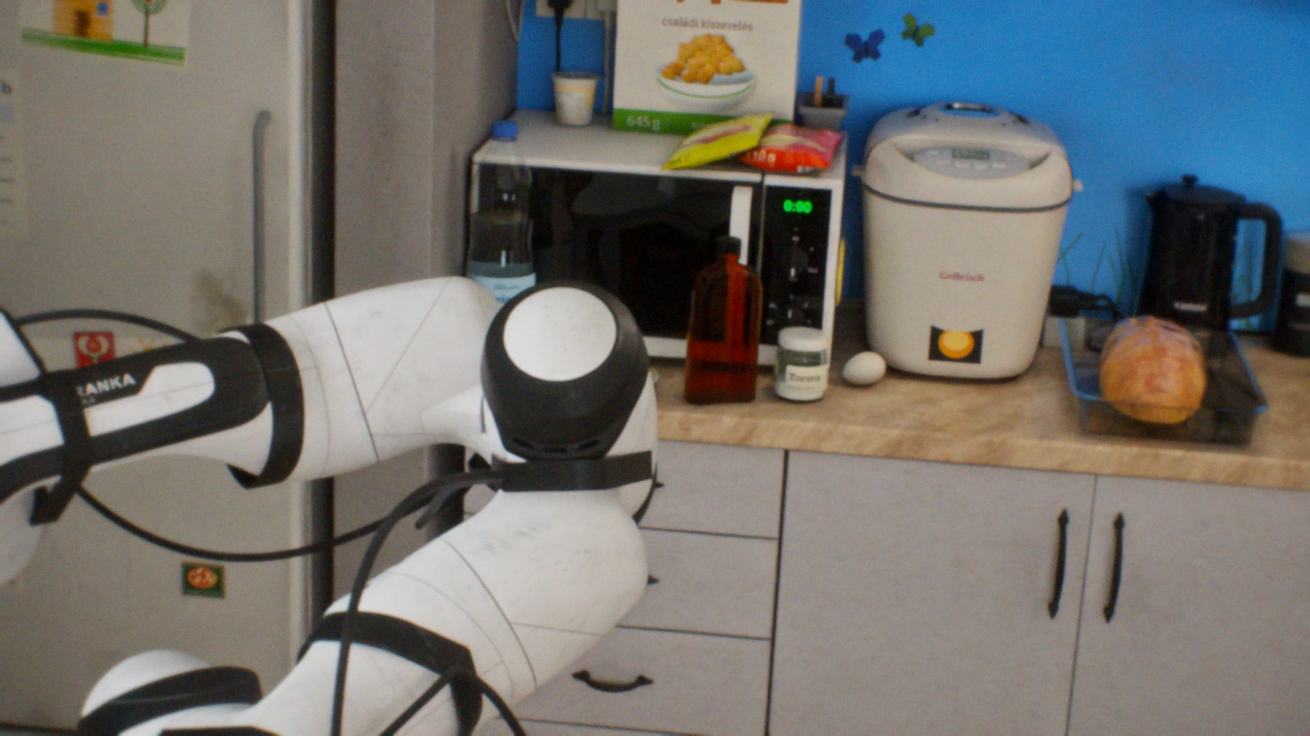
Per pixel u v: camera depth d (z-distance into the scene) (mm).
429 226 2655
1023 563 2742
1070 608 2753
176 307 2692
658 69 3014
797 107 3019
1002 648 2778
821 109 3008
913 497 2732
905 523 2744
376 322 1383
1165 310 3057
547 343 1302
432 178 2643
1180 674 2763
